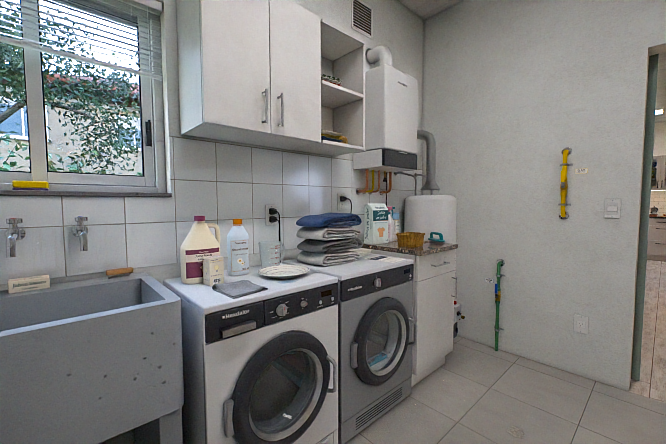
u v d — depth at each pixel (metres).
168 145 1.453
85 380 0.824
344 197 2.175
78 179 1.299
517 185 2.334
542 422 1.653
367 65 2.354
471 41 2.539
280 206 1.871
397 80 2.118
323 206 2.106
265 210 1.800
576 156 2.064
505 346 2.446
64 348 0.792
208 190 1.574
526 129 2.274
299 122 1.559
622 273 1.921
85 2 1.319
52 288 1.117
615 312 1.953
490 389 1.947
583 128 2.031
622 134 1.894
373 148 2.127
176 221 1.478
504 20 2.351
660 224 6.112
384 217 2.198
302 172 1.973
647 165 1.938
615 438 1.539
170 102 1.442
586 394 1.893
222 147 1.614
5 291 1.080
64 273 1.208
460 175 2.656
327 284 1.354
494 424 1.639
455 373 2.133
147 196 1.380
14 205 1.108
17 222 1.065
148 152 1.469
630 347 1.908
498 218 2.443
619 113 1.899
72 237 1.220
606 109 1.943
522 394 1.895
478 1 2.485
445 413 1.726
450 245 2.078
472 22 2.527
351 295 1.472
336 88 1.735
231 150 1.647
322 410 1.367
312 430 1.332
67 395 0.800
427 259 1.919
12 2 1.108
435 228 2.384
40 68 1.207
